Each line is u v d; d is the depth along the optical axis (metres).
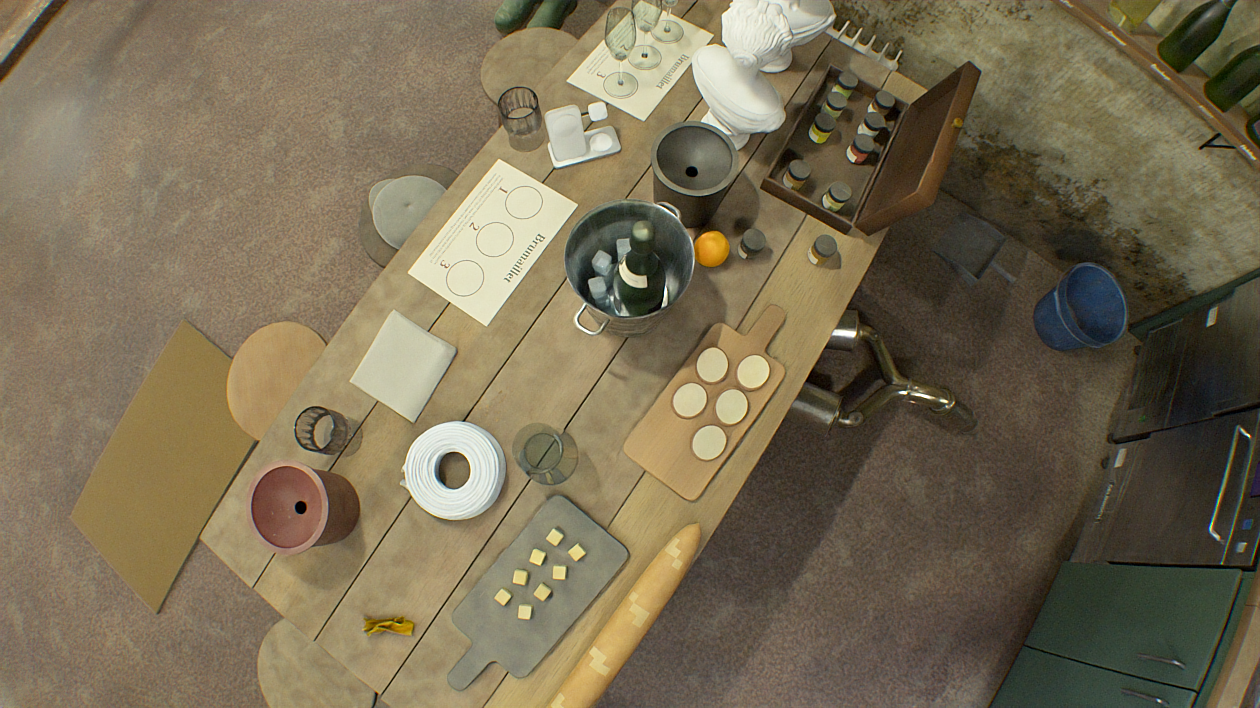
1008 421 1.847
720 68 1.045
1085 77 1.325
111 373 1.892
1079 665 1.279
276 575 1.018
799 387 1.111
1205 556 1.075
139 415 1.836
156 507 1.754
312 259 2.000
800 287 1.162
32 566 1.689
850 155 1.206
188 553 1.718
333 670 1.241
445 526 1.047
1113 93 1.300
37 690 1.556
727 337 1.118
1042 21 1.281
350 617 1.001
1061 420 1.845
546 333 1.139
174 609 1.681
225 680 1.625
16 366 1.897
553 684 0.976
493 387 1.113
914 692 1.628
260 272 1.990
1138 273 1.729
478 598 0.998
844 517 1.776
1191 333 1.562
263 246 2.016
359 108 2.162
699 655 1.675
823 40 1.324
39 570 1.687
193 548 1.732
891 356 1.907
